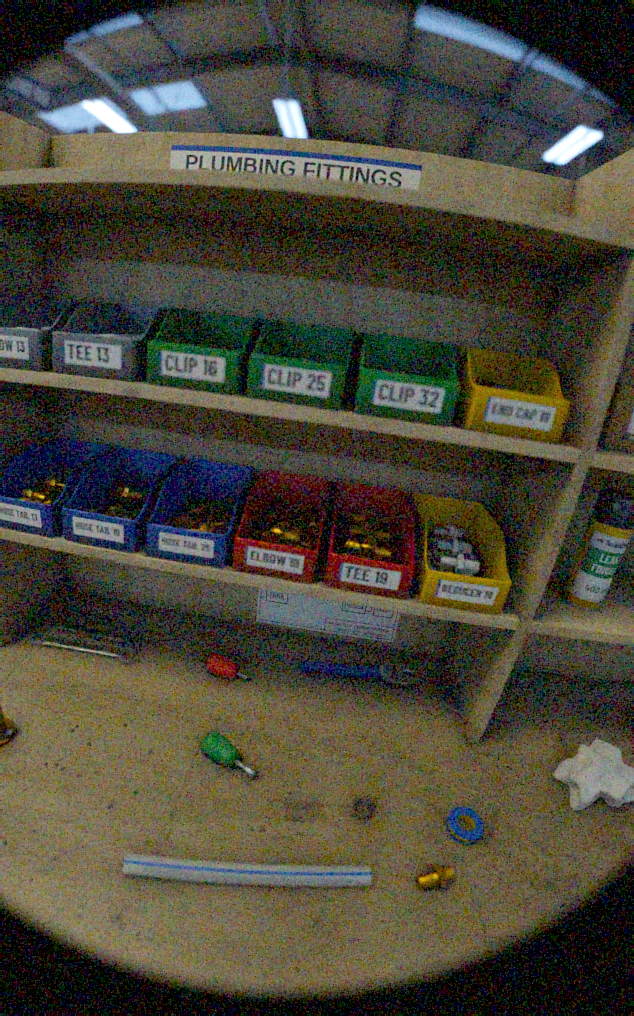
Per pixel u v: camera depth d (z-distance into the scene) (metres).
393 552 0.775
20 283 0.684
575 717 0.783
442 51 5.484
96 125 8.919
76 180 0.492
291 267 0.696
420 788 0.628
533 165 8.217
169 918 0.428
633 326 0.655
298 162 0.640
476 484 0.781
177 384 0.572
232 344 0.742
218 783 0.604
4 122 0.548
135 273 0.727
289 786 0.613
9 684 0.706
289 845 0.531
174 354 0.558
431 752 0.692
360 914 0.456
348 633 0.924
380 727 0.733
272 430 0.793
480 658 0.741
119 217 0.696
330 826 0.562
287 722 0.723
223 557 0.656
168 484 0.717
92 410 0.823
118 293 0.742
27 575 0.836
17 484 0.746
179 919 0.429
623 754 0.699
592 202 0.543
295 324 0.719
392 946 0.420
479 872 0.510
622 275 0.469
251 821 0.557
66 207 0.635
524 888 0.485
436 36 5.136
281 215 0.591
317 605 0.909
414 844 0.545
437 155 0.612
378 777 0.641
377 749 0.690
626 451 0.567
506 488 0.753
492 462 0.764
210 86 7.742
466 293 0.676
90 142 0.659
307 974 0.385
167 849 0.505
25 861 0.453
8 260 0.645
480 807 0.602
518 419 0.533
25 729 0.631
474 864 0.520
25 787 0.545
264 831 0.546
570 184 0.598
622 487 0.747
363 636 0.922
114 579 0.953
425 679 0.854
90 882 0.450
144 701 0.723
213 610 0.947
